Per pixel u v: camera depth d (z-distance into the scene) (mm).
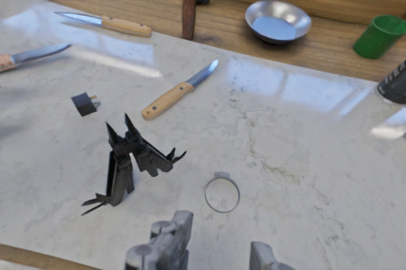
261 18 585
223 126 411
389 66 537
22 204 318
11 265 1007
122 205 324
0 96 407
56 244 296
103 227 308
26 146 362
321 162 388
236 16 607
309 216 338
